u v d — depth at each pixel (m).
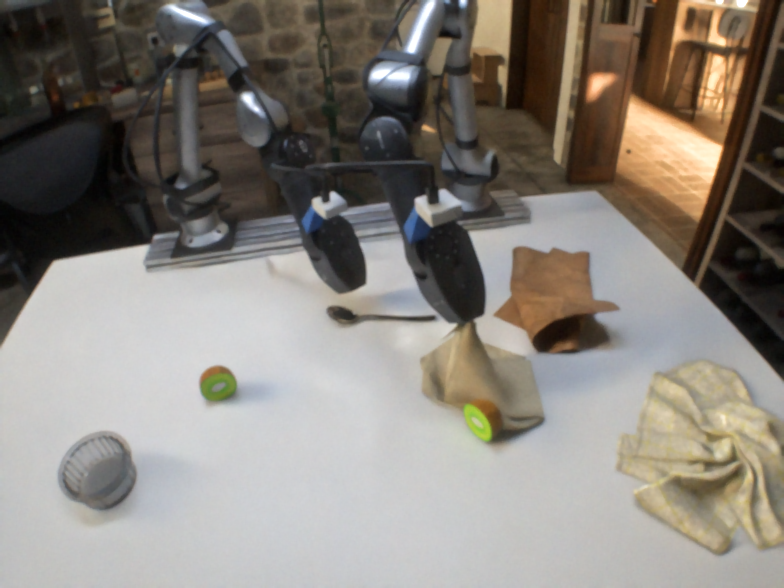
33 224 1.326
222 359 0.735
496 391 0.615
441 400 0.652
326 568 0.476
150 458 0.585
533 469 0.567
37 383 0.687
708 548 0.457
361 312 0.818
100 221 1.531
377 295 0.854
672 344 0.727
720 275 1.551
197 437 0.615
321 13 2.037
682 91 4.390
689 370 0.674
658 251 0.945
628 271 0.891
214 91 1.815
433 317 0.796
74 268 0.964
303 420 0.639
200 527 0.510
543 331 0.762
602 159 2.811
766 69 1.168
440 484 0.558
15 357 0.735
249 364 0.726
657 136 3.697
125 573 0.454
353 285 0.758
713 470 0.536
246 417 0.644
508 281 0.876
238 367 0.721
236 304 0.845
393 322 0.796
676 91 4.381
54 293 0.891
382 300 0.843
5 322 1.989
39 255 1.400
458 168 0.970
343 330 0.783
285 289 0.876
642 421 0.610
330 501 0.542
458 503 0.536
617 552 0.471
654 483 0.497
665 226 2.502
